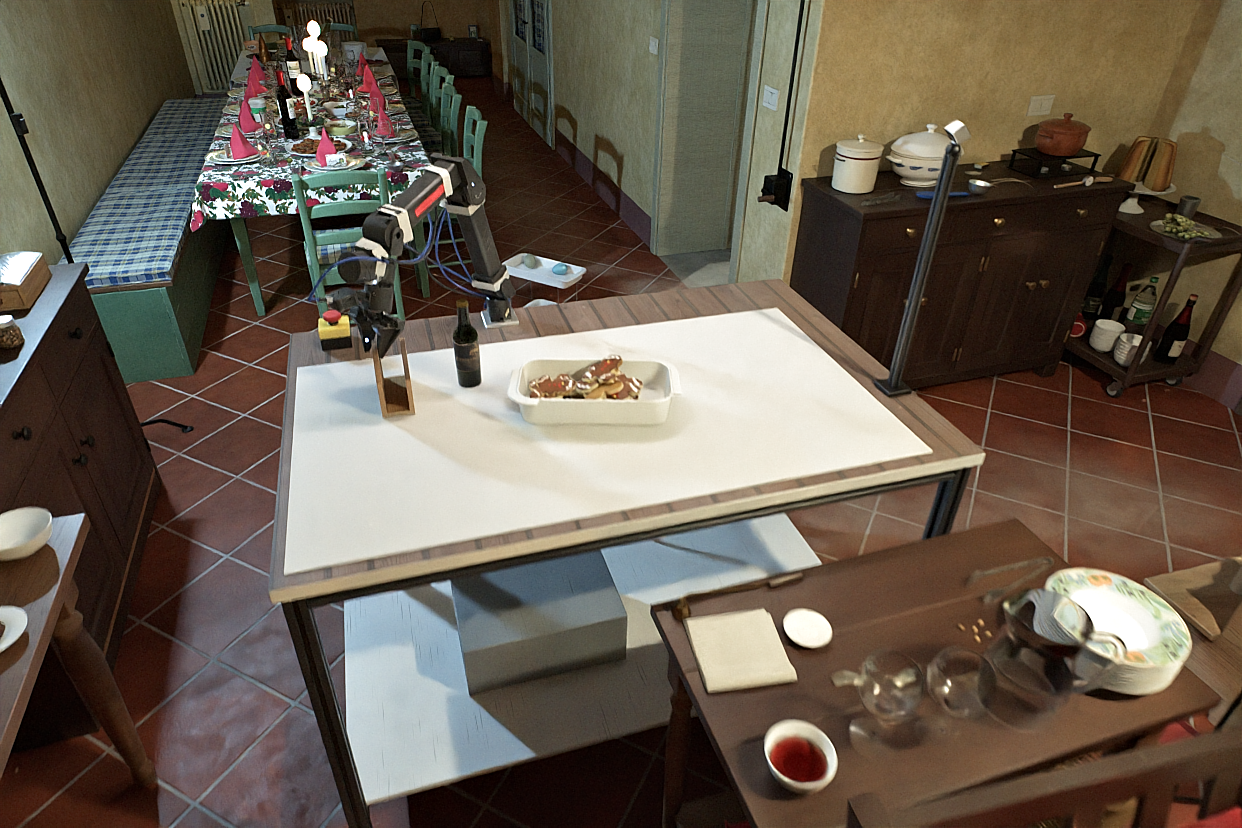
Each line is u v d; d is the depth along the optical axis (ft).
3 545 4.886
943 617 4.494
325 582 4.051
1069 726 3.918
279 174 11.482
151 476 9.039
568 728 5.859
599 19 16.811
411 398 5.276
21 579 4.702
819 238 10.233
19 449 6.031
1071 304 11.204
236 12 23.236
